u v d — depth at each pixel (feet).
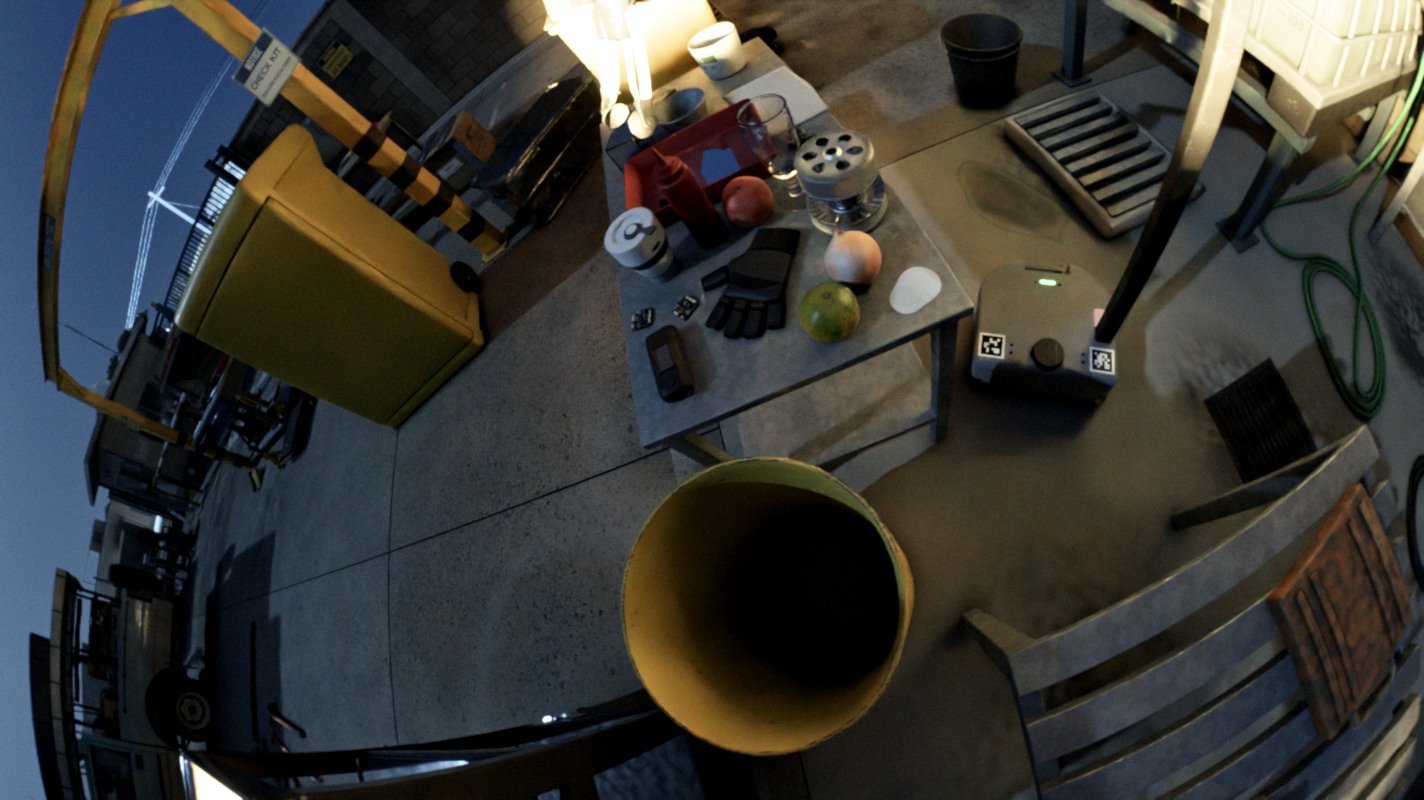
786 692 2.360
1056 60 4.146
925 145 4.572
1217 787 0.574
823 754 2.836
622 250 2.232
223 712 8.379
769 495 2.571
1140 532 2.407
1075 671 1.063
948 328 1.921
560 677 4.057
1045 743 1.006
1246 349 2.284
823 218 2.099
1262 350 2.188
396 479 6.699
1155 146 3.040
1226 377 2.344
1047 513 2.825
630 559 2.059
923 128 4.676
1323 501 0.709
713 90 3.211
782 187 2.453
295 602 7.314
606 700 3.761
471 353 6.724
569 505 4.838
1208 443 2.303
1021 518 2.909
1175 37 2.086
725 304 2.233
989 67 3.826
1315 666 0.483
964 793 2.257
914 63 5.172
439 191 6.600
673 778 2.660
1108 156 3.252
